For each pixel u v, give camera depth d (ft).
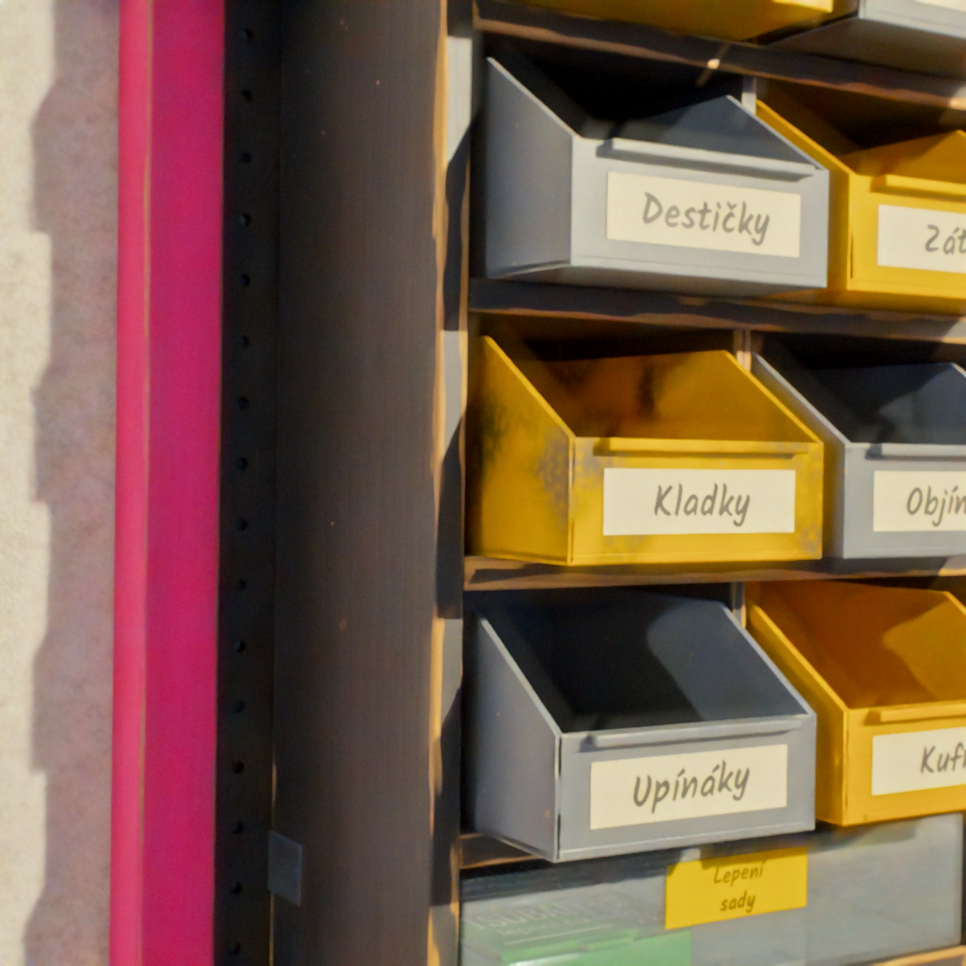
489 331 2.235
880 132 2.490
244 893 2.276
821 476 1.992
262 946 2.292
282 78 2.261
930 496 2.080
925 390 2.383
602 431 2.354
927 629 2.380
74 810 2.225
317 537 2.167
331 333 2.132
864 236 2.016
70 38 2.195
